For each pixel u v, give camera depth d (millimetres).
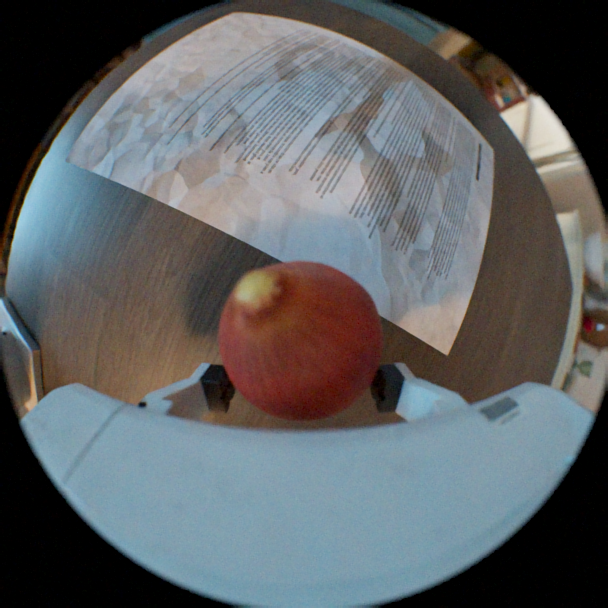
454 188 147
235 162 111
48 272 83
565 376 328
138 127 89
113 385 108
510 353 197
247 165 113
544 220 210
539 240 202
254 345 57
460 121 144
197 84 92
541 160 451
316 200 125
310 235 127
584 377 341
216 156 108
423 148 136
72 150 70
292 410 64
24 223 60
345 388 64
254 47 93
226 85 98
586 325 318
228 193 114
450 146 143
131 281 106
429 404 67
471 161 150
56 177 70
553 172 398
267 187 118
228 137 108
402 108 128
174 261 112
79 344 98
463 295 159
